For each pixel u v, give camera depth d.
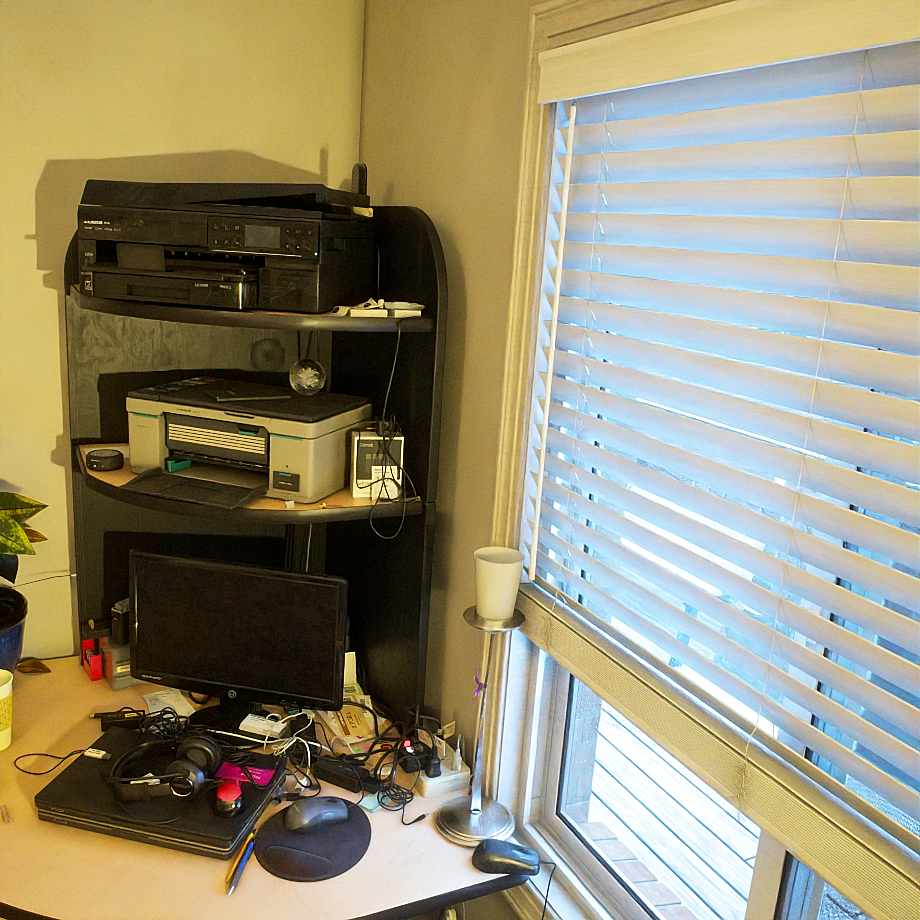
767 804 1.095
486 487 1.729
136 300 1.682
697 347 1.214
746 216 1.122
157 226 1.631
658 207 1.264
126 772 1.669
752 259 1.089
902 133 0.894
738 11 1.023
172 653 1.938
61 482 2.124
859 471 1.044
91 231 1.655
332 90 2.173
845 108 0.962
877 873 0.954
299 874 1.516
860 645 0.981
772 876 1.194
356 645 2.201
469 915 1.902
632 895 1.539
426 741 1.811
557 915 1.576
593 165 1.380
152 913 1.416
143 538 2.160
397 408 1.887
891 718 0.966
